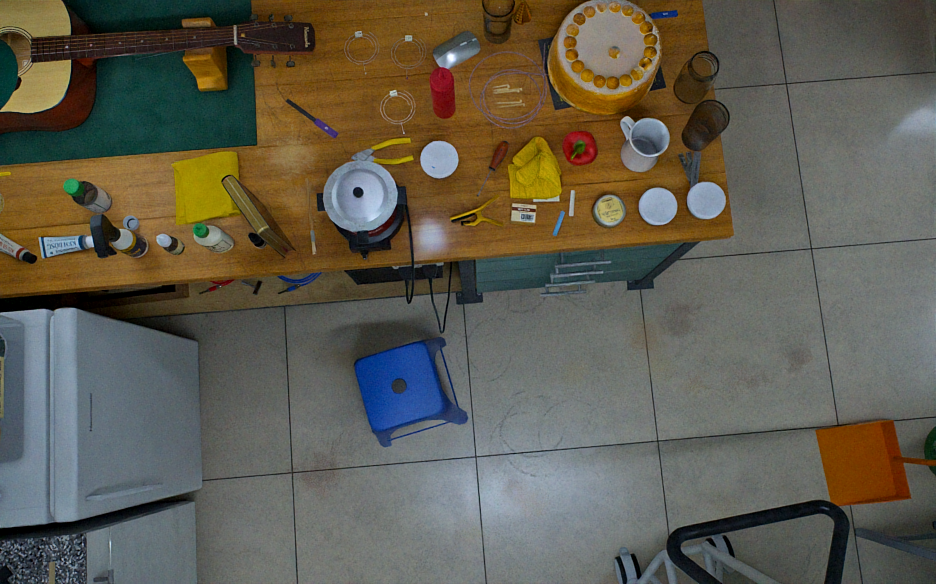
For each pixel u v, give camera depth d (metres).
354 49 1.855
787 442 2.568
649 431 2.571
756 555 2.513
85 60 1.744
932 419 2.583
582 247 1.786
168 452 2.242
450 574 2.498
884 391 2.596
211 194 1.792
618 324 2.625
